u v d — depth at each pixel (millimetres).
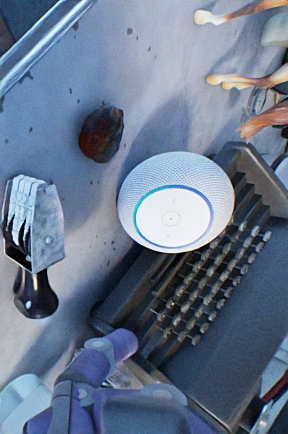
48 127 233
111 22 233
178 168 255
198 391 342
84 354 197
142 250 381
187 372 356
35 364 330
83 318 355
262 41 362
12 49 301
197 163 255
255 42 368
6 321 280
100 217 308
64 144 248
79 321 352
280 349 407
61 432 136
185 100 325
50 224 212
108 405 67
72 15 216
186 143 355
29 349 315
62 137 244
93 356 193
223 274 365
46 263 223
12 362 306
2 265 253
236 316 362
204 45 311
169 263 368
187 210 254
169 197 256
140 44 259
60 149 247
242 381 334
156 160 274
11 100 207
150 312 359
